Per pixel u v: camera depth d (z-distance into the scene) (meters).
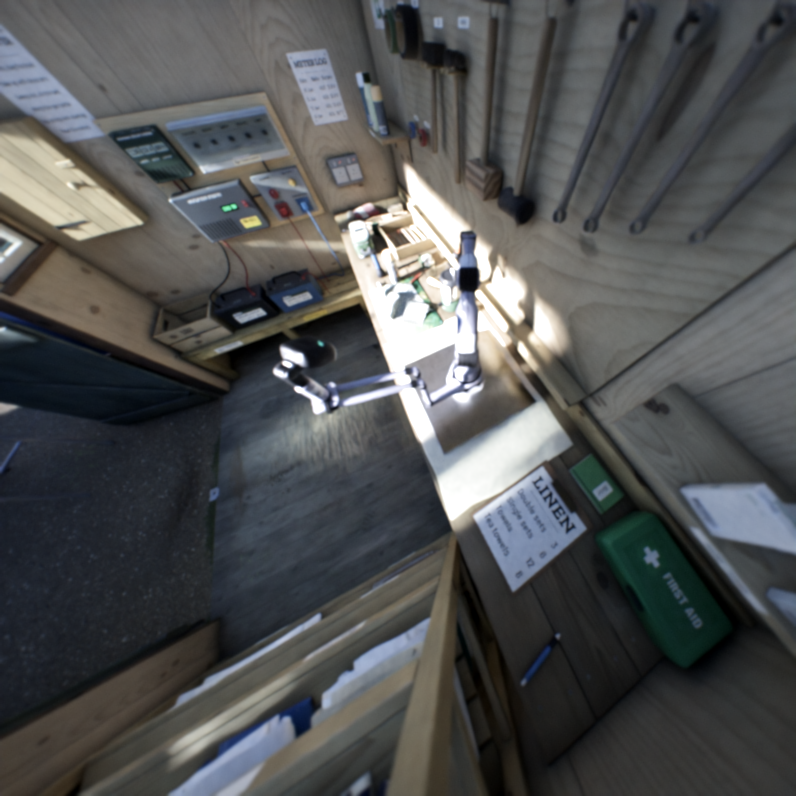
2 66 0.778
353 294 1.840
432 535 1.348
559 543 0.618
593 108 0.365
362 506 1.436
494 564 0.603
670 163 0.309
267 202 1.386
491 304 0.865
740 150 0.250
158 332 1.448
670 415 0.404
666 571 0.519
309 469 1.559
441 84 0.707
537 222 0.587
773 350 0.298
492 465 0.733
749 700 0.374
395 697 0.281
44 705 0.690
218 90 1.031
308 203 1.480
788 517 0.236
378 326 1.054
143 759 0.463
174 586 1.244
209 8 0.873
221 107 1.062
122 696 0.791
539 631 0.532
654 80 0.288
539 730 0.454
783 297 0.272
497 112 0.552
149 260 1.378
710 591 0.526
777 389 0.309
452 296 1.004
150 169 1.074
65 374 1.226
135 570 1.284
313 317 1.829
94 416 1.553
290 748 0.279
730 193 0.250
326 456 1.602
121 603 1.208
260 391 1.886
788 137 0.203
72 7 0.760
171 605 1.202
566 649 0.515
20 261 1.012
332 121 1.280
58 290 1.089
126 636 1.139
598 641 0.519
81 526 1.404
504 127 0.552
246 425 1.734
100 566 1.295
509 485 0.701
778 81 0.212
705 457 0.365
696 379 0.401
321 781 0.248
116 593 1.230
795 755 0.303
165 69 0.930
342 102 1.239
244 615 1.175
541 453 0.747
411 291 1.158
